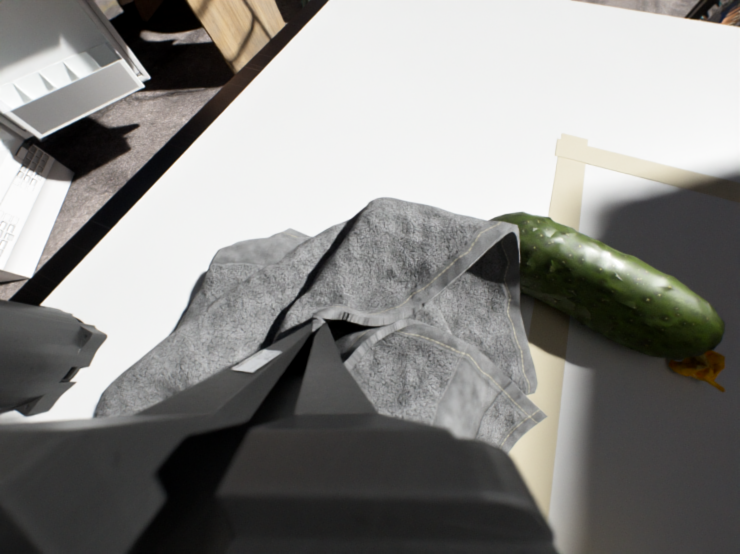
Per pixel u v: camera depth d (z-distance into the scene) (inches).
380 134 9.32
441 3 13.12
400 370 4.84
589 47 11.28
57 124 36.84
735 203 7.80
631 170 8.39
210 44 64.13
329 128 9.50
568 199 7.98
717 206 7.77
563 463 5.29
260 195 8.29
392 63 11.08
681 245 7.26
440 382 4.62
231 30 52.63
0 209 36.09
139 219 8.00
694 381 5.86
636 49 11.16
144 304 6.87
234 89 10.76
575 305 5.54
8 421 5.80
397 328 4.64
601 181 8.25
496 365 5.46
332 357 2.64
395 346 4.95
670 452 5.33
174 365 4.52
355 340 4.35
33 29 33.85
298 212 7.99
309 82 10.66
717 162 8.48
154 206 8.20
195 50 63.16
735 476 5.14
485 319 5.81
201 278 7.14
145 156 48.73
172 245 7.60
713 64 10.62
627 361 6.06
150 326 6.62
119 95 39.51
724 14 36.75
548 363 6.07
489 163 8.65
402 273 5.06
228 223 7.87
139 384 4.45
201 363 4.60
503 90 10.20
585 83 10.28
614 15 12.33
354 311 4.33
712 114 9.41
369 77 10.71
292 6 71.14
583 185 8.19
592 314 5.45
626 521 4.90
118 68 37.57
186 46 63.98
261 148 9.15
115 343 6.47
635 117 9.42
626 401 5.72
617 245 7.30
